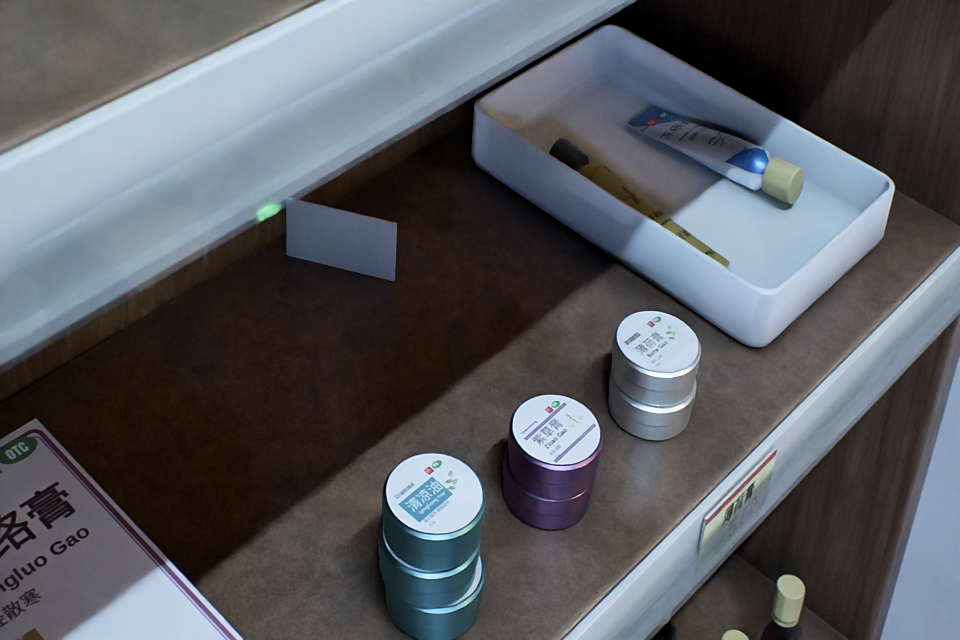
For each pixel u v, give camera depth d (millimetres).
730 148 801
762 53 855
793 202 788
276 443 640
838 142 839
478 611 578
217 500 613
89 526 529
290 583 584
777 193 785
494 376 683
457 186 791
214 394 659
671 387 645
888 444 887
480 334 704
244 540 599
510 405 669
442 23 363
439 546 541
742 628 963
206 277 718
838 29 814
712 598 980
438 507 549
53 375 660
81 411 645
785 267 756
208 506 611
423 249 749
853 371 718
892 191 763
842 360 712
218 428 644
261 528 604
